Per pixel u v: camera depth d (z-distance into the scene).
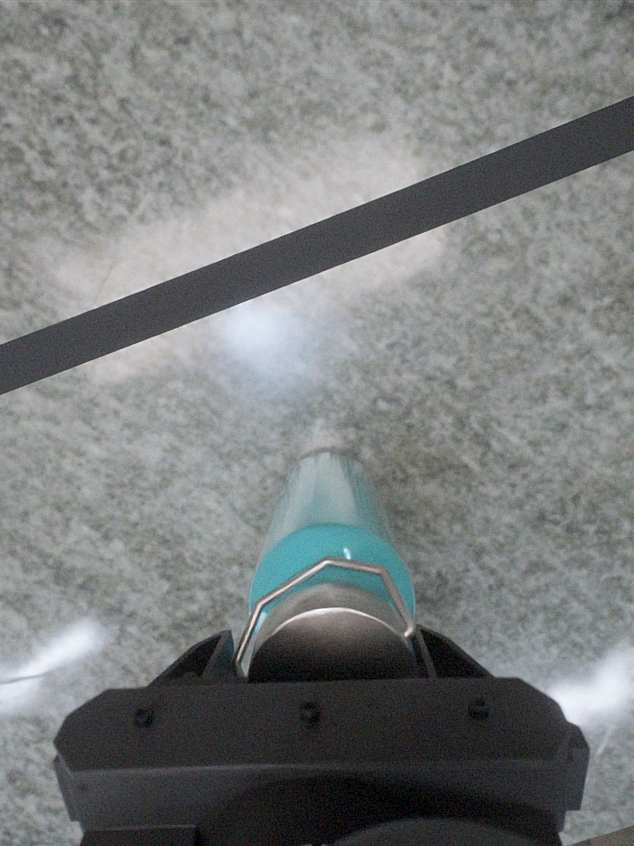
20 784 0.422
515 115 0.359
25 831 0.427
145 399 0.384
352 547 0.219
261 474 0.390
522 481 0.390
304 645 0.174
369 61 0.355
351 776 0.130
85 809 0.135
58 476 0.391
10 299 0.376
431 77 0.356
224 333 0.378
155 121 0.361
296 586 0.204
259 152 0.363
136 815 0.135
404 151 0.362
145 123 0.361
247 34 0.354
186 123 0.361
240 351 0.379
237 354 0.380
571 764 0.146
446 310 0.375
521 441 0.386
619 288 0.372
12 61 0.357
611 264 0.370
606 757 0.416
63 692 0.412
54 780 0.421
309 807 0.123
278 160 0.363
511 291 0.373
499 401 0.382
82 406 0.385
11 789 0.423
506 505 0.392
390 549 0.228
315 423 0.385
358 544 0.221
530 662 0.407
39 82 0.358
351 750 0.118
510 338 0.377
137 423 0.386
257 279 0.373
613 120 0.359
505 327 0.376
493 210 0.366
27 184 0.366
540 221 0.367
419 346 0.378
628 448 0.386
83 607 0.404
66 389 0.383
